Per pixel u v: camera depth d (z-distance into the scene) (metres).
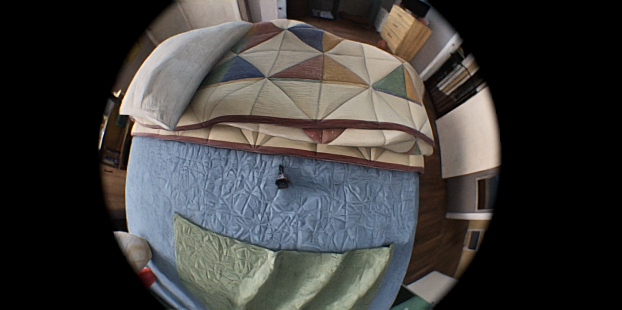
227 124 0.299
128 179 0.268
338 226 0.285
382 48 0.471
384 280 0.241
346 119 0.265
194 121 0.282
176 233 0.248
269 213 0.289
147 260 0.160
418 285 0.560
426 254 0.743
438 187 0.918
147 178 0.282
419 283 0.582
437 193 0.903
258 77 0.298
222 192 0.294
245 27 0.285
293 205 0.294
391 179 0.314
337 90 0.293
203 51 0.220
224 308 0.190
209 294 0.201
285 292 0.230
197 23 0.718
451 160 0.816
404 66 0.288
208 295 0.199
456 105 0.754
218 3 0.564
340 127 0.270
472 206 0.472
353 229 0.283
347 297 0.218
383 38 1.481
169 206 0.272
